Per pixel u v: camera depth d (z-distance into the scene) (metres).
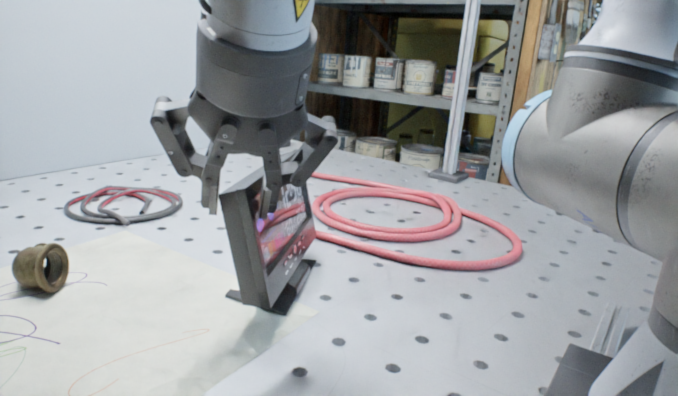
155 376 0.363
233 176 0.896
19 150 0.795
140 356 0.384
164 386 0.353
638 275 0.593
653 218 0.258
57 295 0.461
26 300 0.447
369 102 2.727
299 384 0.366
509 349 0.427
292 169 0.393
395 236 0.639
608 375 0.286
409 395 0.362
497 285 0.544
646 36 0.299
